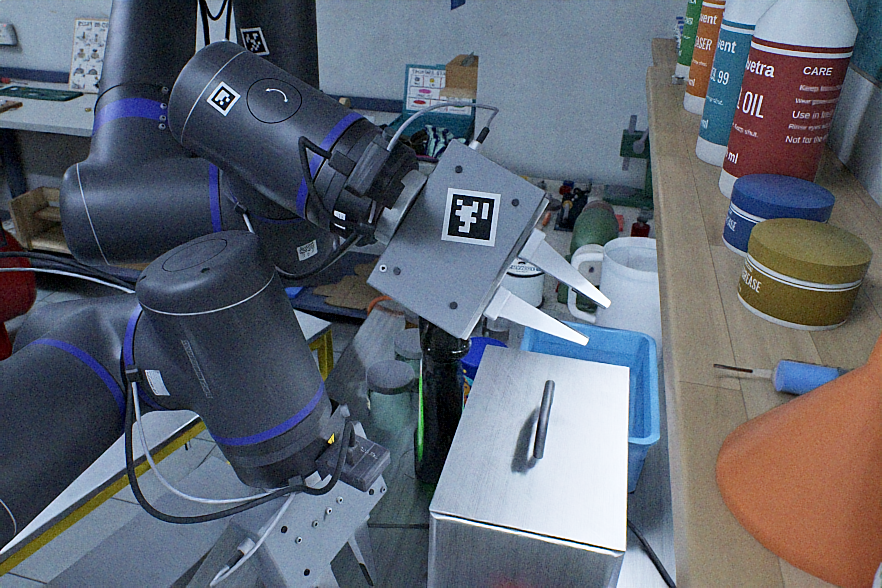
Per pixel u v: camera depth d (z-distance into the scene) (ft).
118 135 2.161
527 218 1.814
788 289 1.240
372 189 1.697
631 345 3.485
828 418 0.807
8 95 9.396
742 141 1.768
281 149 1.760
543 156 6.955
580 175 6.951
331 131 1.762
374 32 8.753
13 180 11.098
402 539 2.702
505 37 6.508
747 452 0.882
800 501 0.800
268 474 1.785
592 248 4.306
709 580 0.778
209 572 2.541
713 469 0.937
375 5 8.592
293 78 1.856
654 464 3.110
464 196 1.825
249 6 3.390
